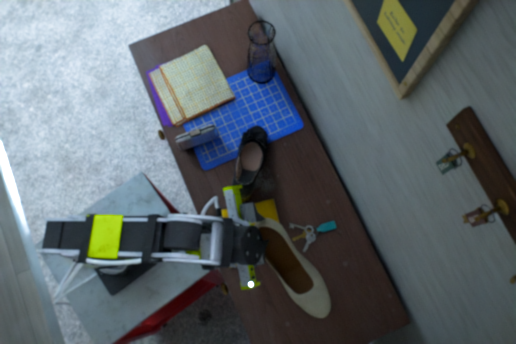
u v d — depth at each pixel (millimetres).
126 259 762
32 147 2130
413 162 824
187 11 2305
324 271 1195
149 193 1305
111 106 2178
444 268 884
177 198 2064
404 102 764
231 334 1916
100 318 1220
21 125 2158
